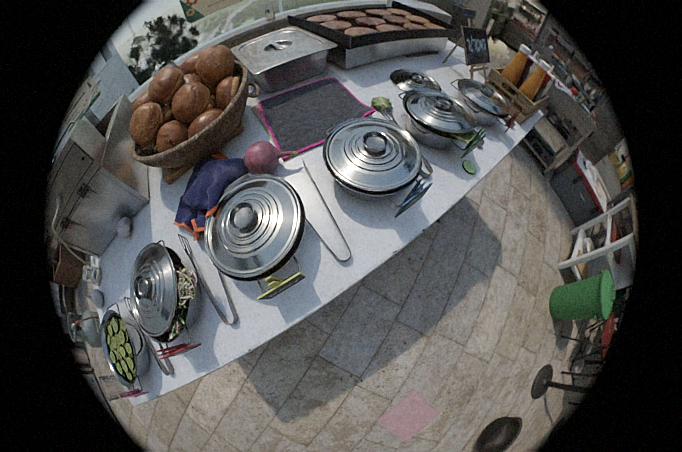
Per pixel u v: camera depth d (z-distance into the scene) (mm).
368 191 357
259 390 927
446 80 559
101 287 317
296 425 851
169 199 405
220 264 283
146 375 257
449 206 394
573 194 1164
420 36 500
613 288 473
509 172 1431
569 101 763
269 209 301
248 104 505
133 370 219
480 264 1175
